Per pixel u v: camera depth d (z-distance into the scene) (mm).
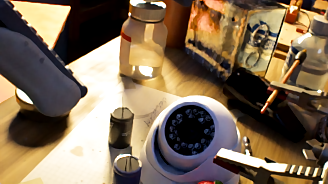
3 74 79
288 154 365
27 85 83
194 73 490
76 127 353
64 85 89
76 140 337
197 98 291
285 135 391
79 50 2274
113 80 443
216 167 273
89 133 348
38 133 339
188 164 277
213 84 471
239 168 207
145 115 387
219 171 276
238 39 440
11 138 328
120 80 446
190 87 455
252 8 424
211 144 271
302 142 387
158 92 432
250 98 402
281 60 572
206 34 491
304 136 394
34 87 85
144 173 298
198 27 503
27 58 78
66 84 89
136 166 270
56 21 764
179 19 525
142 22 416
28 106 339
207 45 493
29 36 77
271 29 459
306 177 185
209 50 492
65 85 89
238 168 207
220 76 482
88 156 321
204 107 282
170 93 436
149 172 292
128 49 432
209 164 271
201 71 498
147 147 299
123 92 421
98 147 333
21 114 360
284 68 477
